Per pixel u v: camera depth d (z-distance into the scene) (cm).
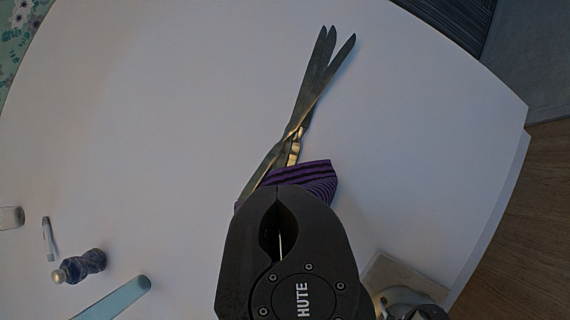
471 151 34.9
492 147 34.7
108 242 37.7
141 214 37.4
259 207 14.7
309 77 35.3
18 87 39.5
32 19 36.3
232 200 36.7
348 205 35.9
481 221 34.7
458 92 35.0
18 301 39.5
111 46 38.0
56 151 38.5
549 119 49.5
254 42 36.7
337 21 36.1
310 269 10.4
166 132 37.2
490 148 34.7
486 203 34.7
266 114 36.5
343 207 35.9
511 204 54.5
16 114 39.5
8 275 39.7
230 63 36.8
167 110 37.2
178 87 37.2
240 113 36.7
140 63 37.6
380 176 35.7
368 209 35.7
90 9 38.5
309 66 35.6
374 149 35.7
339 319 8.2
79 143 38.1
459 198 35.0
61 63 38.7
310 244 11.7
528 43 70.4
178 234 37.0
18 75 39.6
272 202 15.3
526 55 70.3
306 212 14.0
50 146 38.6
